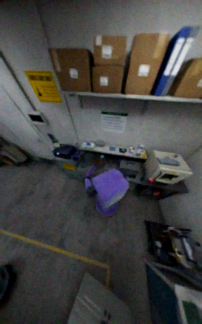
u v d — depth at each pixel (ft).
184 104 2.791
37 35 2.287
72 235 4.771
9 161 8.143
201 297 2.178
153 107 3.039
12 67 2.974
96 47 1.799
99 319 2.333
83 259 4.144
